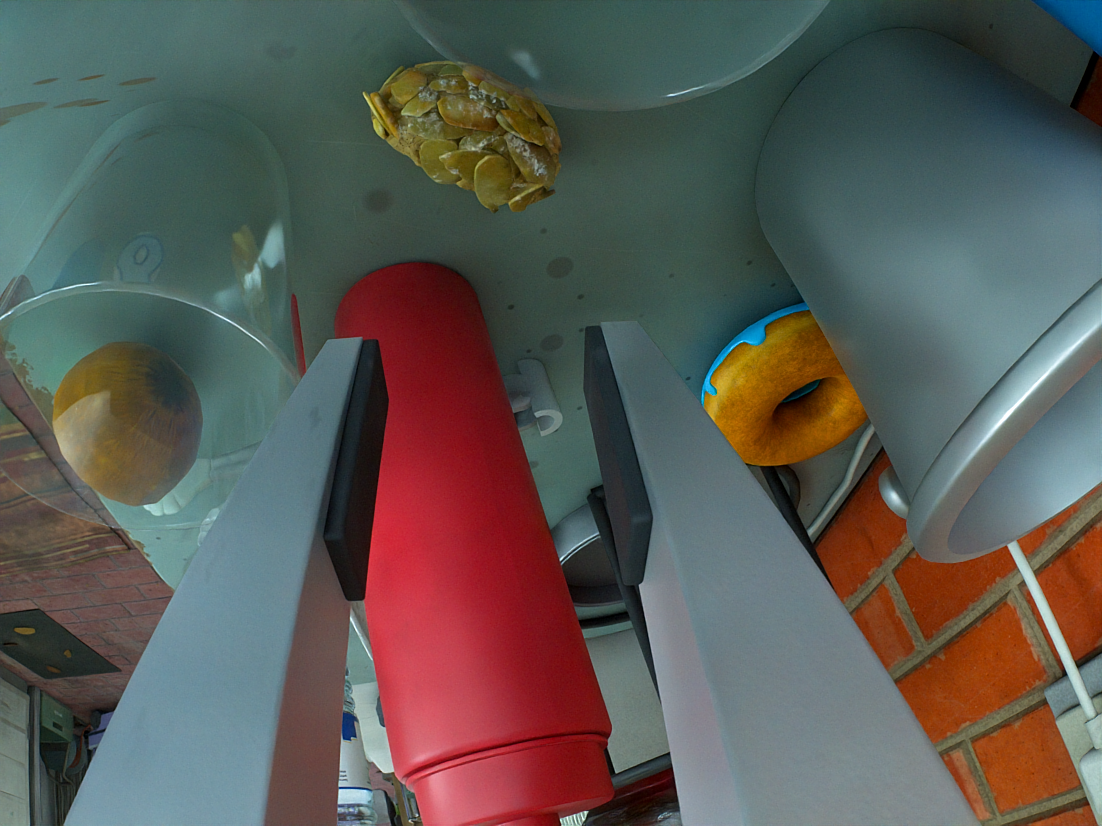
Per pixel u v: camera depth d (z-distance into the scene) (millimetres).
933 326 149
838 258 186
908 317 158
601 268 249
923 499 155
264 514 58
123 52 139
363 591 64
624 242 242
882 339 170
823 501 473
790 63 195
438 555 157
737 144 218
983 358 134
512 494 174
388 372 193
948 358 145
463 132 159
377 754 804
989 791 341
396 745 141
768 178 219
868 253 172
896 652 442
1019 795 309
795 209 205
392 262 223
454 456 174
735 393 286
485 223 221
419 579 154
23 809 1862
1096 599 263
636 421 68
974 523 204
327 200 197
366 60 166
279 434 67
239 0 141
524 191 178
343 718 375
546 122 173
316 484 61
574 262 244
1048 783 287
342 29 156
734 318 290
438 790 131
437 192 206
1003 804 322
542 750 133
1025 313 124
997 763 332
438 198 208
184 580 51
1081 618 273
